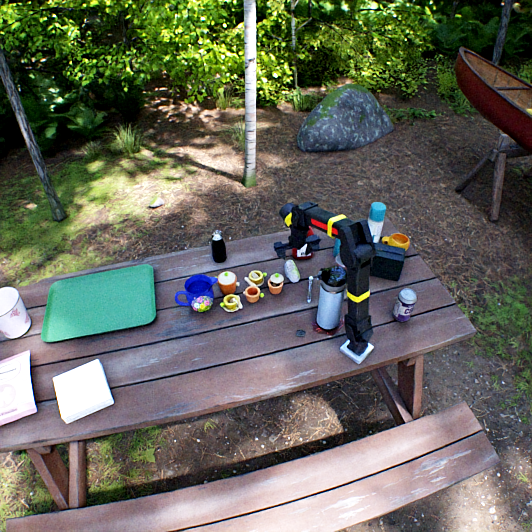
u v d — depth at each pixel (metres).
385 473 1.263
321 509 1.183
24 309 1.303
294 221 1.230
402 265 1.448
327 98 3.751
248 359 1.276
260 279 1.481
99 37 9.164
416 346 1.283
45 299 1.454
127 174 3.625
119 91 3.952
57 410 1.110
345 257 1.052
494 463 1.256
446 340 1.297
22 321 1.289
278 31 4.996
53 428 1.066
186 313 1.405
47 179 2.846
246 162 3.248
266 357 1.266
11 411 1.054
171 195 3.332
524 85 3.087
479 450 1.298
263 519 1.162
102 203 3.272
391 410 1.549
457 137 4.229
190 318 1.388
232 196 3.300
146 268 1.564
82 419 1.093
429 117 4.650
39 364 1.233
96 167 3.756
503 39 4.798
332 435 1.793
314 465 1.296
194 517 1.164
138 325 1.334
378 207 1.536
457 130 4.381
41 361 1.241
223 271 1.563
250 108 2.884
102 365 1.238
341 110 3.728
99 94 4.948
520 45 7.423
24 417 1.085
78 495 1.232
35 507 1.498
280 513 1.176
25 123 2.503
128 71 3.864
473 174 3.122
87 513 1.153
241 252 1.646
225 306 1.418
